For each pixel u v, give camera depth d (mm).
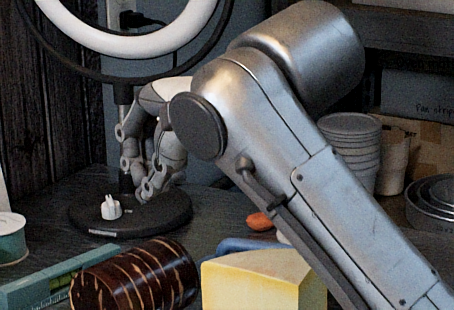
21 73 1242
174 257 918
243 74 597
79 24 1138
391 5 1715
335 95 643
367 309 573
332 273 577
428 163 2094
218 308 852
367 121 1932
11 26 1211
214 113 583
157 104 765
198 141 603
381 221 594
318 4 649
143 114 807
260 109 592
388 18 1679
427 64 2029
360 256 578
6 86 1221
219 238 1122
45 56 1280
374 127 1885
